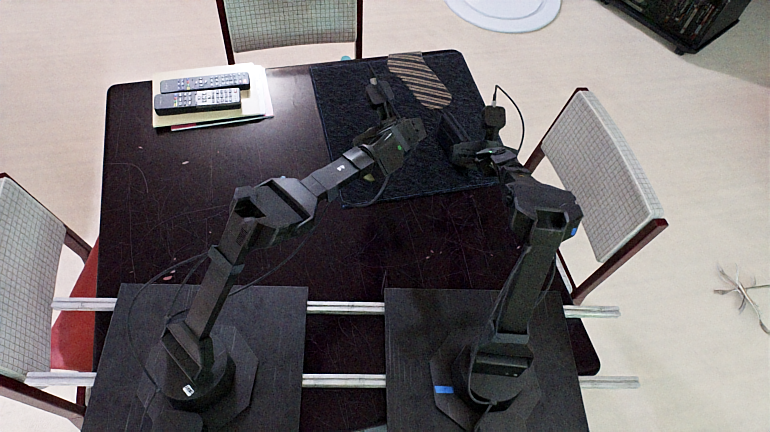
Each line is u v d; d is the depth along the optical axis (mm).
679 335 1805
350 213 1289
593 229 1446
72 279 1761
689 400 1686
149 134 1377
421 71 1565
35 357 1141
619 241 1354
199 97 1396
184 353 912
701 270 1951
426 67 1575
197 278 1169
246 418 994
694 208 2104
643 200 1280
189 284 1160
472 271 1226
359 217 1284
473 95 1531
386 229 1271
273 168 1346
